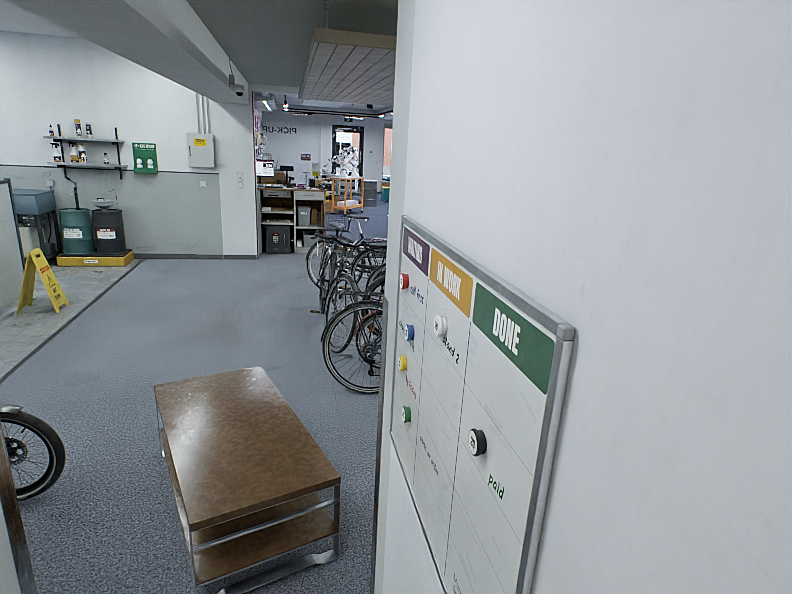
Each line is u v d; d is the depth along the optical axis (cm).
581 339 49.7
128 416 325.8
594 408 47.7
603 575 46.7
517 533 62.2
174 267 685.8
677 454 37.5
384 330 152.0
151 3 198.5
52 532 229.9
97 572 210.7
